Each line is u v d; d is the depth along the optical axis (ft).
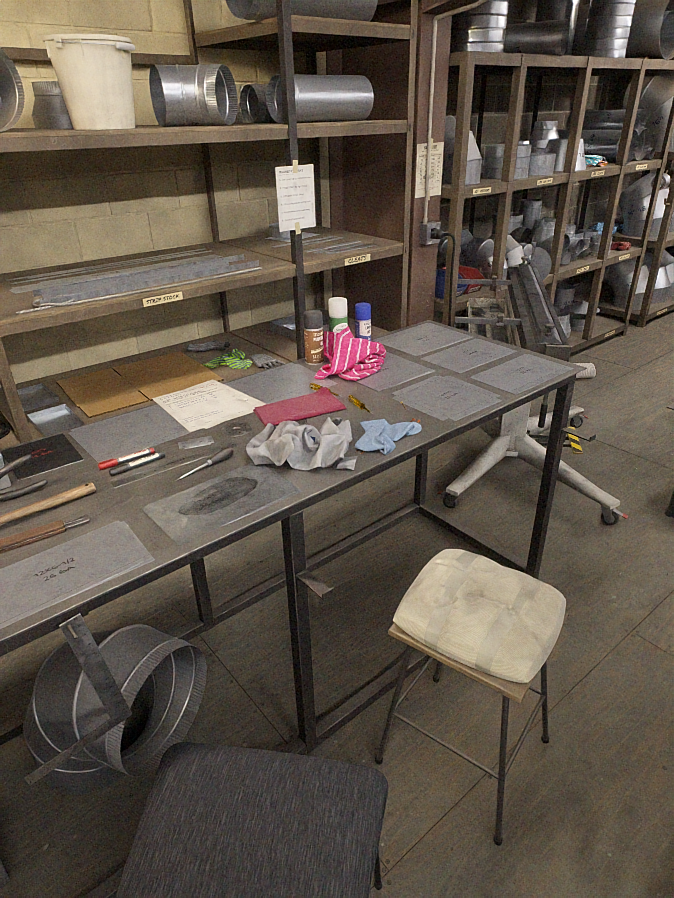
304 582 4.661
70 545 3.965
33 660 6.948
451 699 6.375
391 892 4.836
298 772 4.032
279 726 6.135
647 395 12.902
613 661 6.775
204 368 9.418
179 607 7.634
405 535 8.829
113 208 9.227
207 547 4.052
